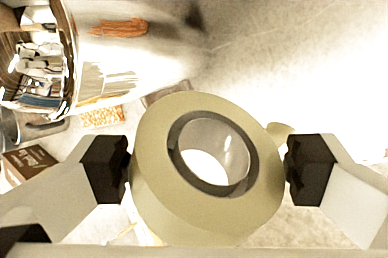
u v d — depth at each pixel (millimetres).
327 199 74
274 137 113
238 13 251
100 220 2460
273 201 78
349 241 1117
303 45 223
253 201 75
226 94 281
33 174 525
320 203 77
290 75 236
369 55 197
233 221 69
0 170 874
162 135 79
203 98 98
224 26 263
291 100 241
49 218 67
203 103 96
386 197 57
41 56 128
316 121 232
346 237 1121
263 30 241
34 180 66
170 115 86
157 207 68
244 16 249
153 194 66
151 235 1209
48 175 67
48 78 134
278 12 229
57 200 68
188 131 92
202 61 265
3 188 916
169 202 66
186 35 232
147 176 69
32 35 124
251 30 248
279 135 111
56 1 131
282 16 228
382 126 203
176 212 65
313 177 72
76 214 75
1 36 119
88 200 78
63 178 68
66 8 132
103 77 157
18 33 121
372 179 62
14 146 690
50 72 133
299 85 233
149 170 70
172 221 67
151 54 186
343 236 1127
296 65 231
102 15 152
